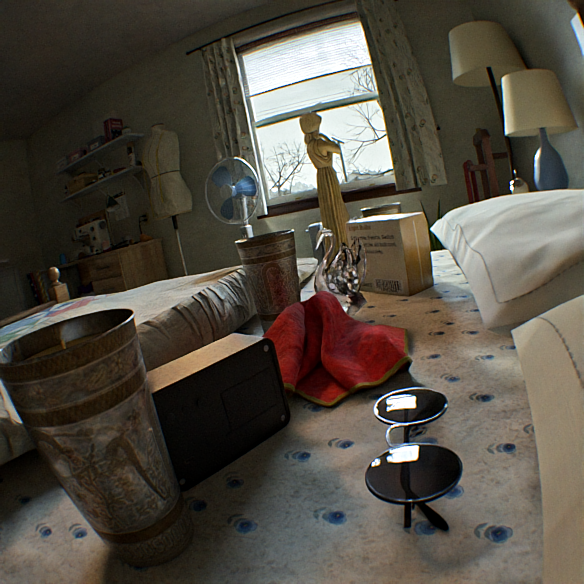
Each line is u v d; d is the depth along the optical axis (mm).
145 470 158
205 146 2935
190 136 2957
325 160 730
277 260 500
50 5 1521
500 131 2180
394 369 327
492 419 237
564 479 83
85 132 3340
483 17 1733
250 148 2663
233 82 2562
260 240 490
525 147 1815
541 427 121
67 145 3471
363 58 2312
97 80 3011
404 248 563
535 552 117
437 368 337
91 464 139
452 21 2057
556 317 154
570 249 249
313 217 2792
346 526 179
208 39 2682
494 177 1874
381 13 2114
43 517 196
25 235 3777
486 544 136
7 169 3488
